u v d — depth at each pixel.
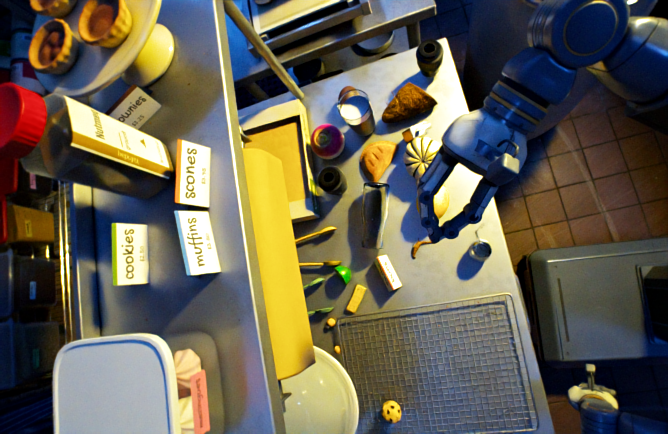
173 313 0.455
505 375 0.721
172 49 0.510
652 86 0.284
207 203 0.458
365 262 0.857
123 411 0.345
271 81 2.052
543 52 0.288
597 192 1.509
